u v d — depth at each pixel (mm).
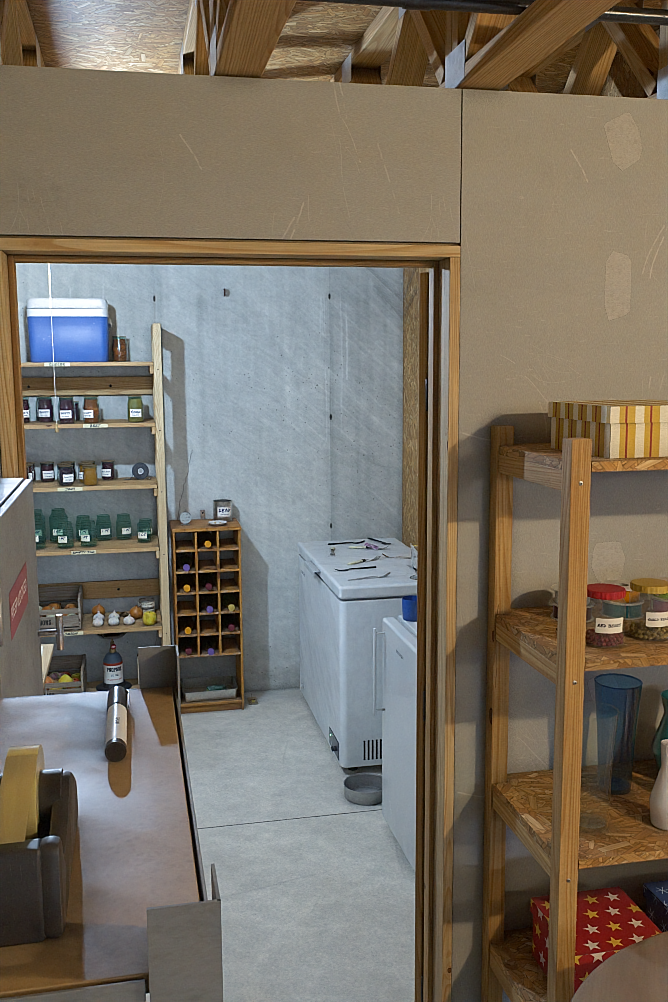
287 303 4964
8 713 866
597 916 1997
